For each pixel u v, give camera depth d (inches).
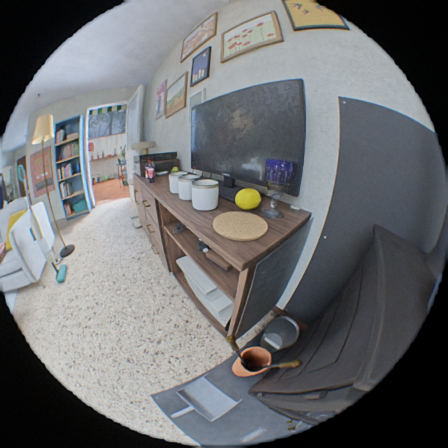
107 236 58.78
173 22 17.28
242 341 24.61
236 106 20.94
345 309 8.19
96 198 112.87
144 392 9.32
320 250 20.38
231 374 16.75
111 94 64.54
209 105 25.87
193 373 16.68
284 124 16.00
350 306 7.46
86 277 33.90
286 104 14.53
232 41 17.56
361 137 10.92
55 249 39.91
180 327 27.42
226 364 19.12
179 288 38.93
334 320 9.34
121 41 18.33
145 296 34.31
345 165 14.37
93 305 25.68
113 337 19.71
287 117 15.25
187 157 47.50
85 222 68.83
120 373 11.55
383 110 6.03
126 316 26.72
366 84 6.04
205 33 20.86
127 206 94.42
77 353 9.60
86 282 32.04
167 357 19.40
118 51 24.85
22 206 17.13
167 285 39.40
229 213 18.03
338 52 5.81
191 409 7.41
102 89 56.70
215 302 25.43
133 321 26.02
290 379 5.83
